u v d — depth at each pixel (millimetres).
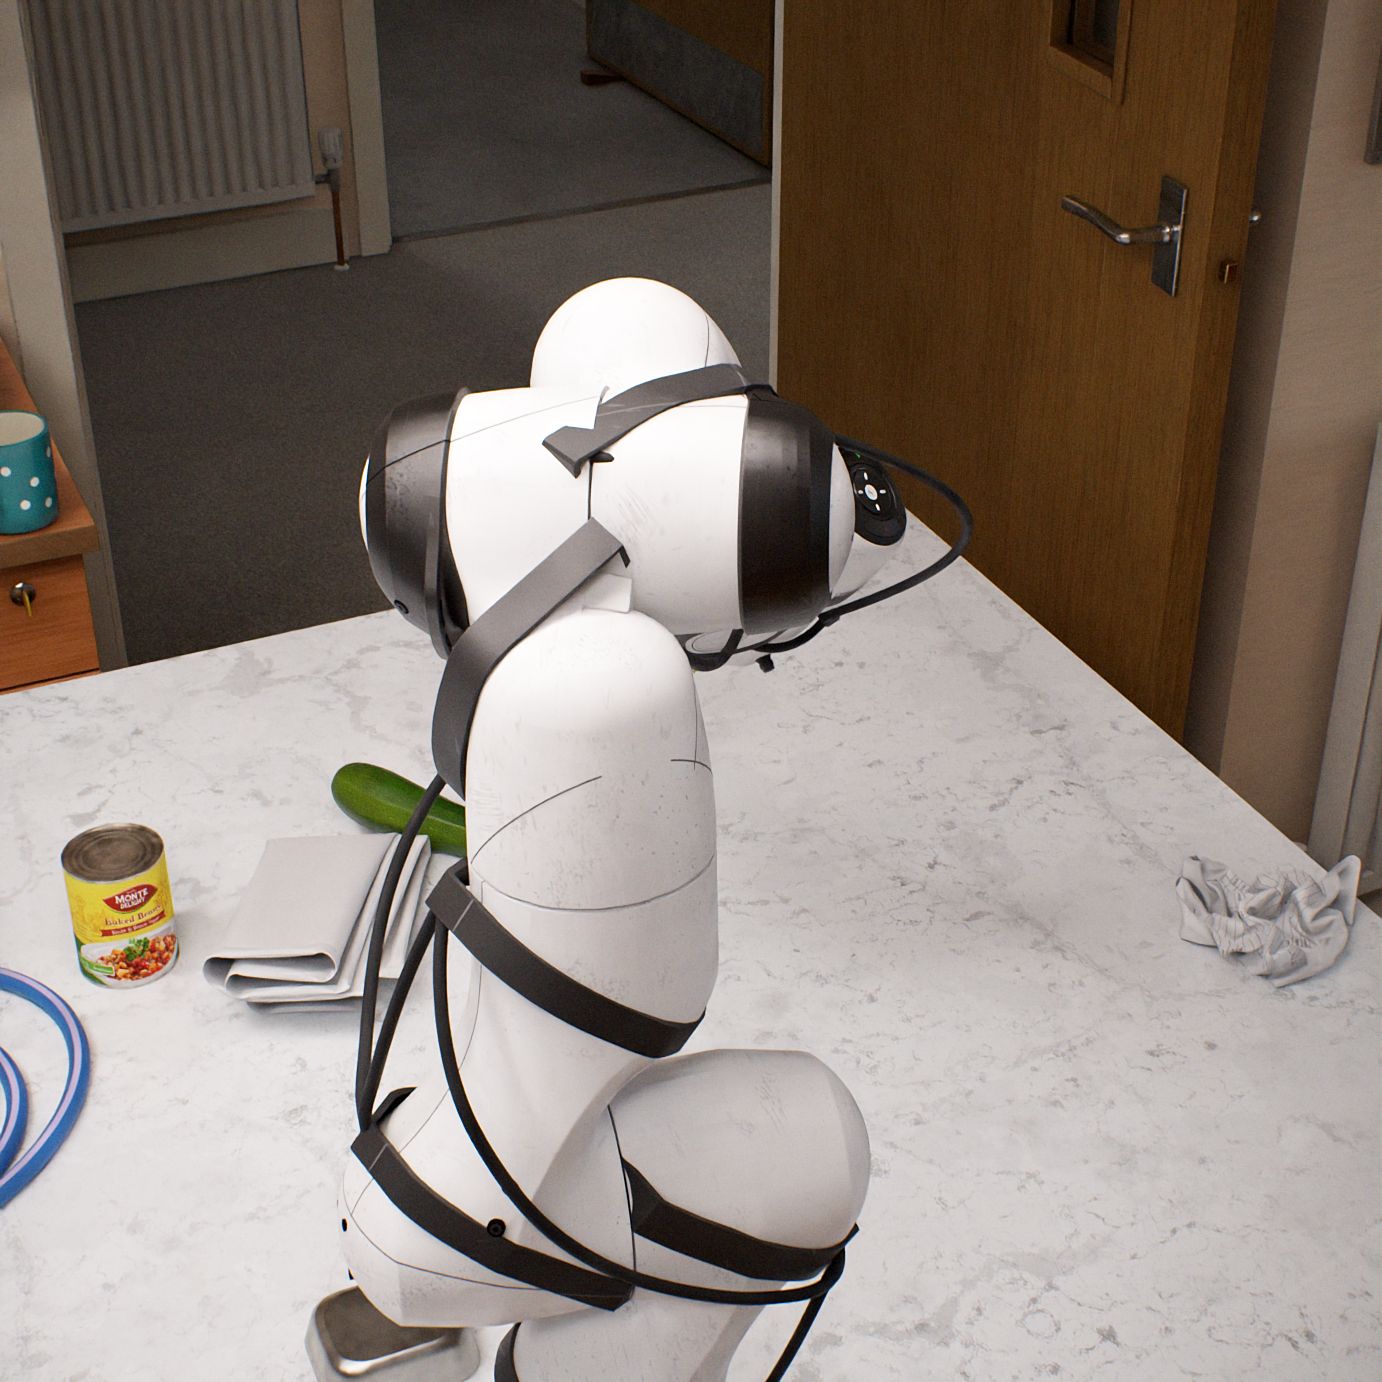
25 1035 1719
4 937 1818
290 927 1726
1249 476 2495
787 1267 1102
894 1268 1521
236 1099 1659
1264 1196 1576
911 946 1808
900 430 2914
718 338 1096
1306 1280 1511
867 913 1844
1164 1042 1711
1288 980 1760
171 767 2021
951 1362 1453
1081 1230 1549
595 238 5027
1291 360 2413
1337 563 2590
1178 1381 1440
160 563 3791
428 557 994
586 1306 1089
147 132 4550
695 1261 1080
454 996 1757
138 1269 1520
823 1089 1106
